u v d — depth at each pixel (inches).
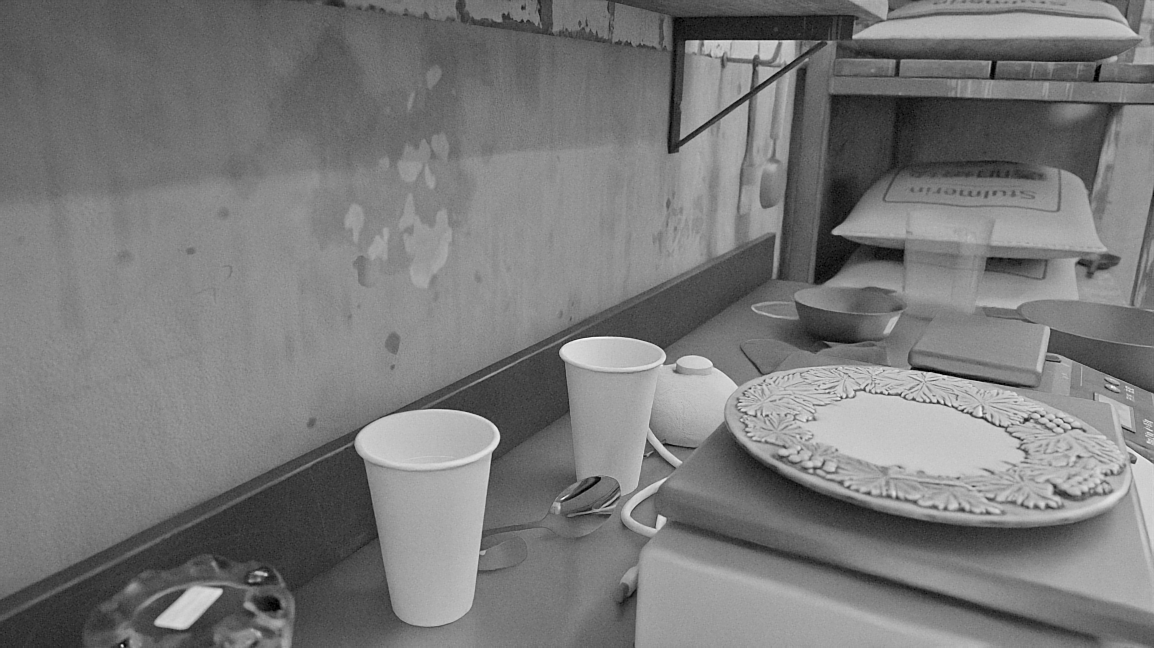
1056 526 15.07
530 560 21.77
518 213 27.88
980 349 29.21
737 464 17.30
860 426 18.32
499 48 25.44
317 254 20.10
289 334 19.70
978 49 52.89
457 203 24.78
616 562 21.79
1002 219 55.30
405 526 17.88
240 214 17.92
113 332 15.74
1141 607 12.69
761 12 33.43
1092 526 15.10
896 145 103.03
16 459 14.47
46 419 14.84
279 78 18.27
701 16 35.97
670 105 37.95
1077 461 16.34
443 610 18.84
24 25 13.50
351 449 21.11
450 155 24.12
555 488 25.75
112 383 15.88
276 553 19.34
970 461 16.68
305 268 19.83
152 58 15.57
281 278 19.22
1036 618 13.35
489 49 24.99
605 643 18.57
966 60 54.37
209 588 13.69
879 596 14.84
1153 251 48.54
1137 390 31.19
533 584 20.72
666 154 38.42
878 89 53.89
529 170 28.07
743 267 49.56
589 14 30.36
